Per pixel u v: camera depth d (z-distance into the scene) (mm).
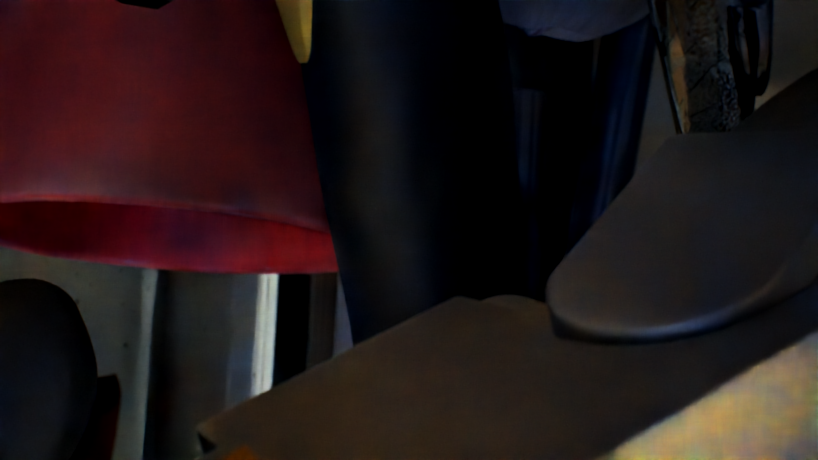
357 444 92
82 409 210
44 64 386
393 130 308
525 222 865
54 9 390
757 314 97
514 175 318
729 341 93
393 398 96
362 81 309
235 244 474
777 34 1606
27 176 378
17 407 196
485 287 309
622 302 100
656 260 104
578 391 92
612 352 95
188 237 475
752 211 107
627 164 795
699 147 118
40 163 378
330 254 459
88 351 215
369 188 309
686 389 90
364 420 95
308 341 1190
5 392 195
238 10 389
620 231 109
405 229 307
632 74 789
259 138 383
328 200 317
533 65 1499
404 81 309
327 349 1205
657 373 92
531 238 865
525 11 405
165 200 373
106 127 377
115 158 374
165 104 378
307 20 316
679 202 111
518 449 88
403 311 307
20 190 378
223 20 387
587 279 104
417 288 306
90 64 382
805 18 1671
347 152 311
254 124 383
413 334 103
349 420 95
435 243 307
